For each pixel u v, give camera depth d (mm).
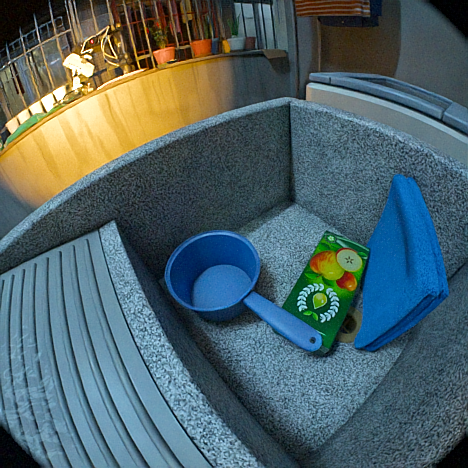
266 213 514
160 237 366
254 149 384
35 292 180
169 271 333
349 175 348
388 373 234
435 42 458
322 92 429
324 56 1100
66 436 80
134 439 97
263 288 383
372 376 244
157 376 140
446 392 82
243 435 121
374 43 765
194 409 122
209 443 103
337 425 206
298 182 476
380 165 283
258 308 275
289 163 469
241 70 1208
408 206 202
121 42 874
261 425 226
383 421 131
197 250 387
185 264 378
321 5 582
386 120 343
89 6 1306
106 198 265
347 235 431
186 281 383
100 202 261
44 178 847
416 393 123
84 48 656
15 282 183
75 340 151
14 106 1580
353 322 320
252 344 316
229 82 1224
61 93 830
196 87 1124
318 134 353
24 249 206
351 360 270
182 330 280
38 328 148
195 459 93
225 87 1233
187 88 1096
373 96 350
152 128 1127
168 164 299
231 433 108
